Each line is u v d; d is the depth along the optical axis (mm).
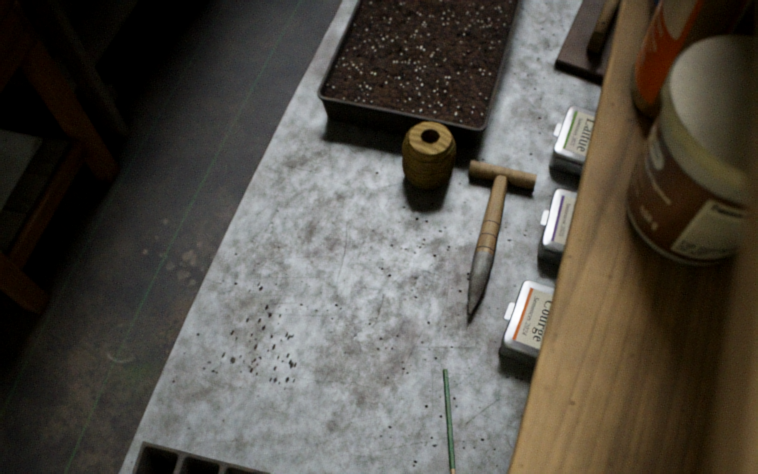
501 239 926
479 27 1001
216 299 901
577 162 924
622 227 449
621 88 490
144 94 2152
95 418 1793
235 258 920
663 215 406
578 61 1014
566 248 447
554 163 948
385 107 943
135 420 1790
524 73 1025
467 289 902
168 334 1868
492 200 917
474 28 1000
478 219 936
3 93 2173
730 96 345
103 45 1948
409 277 908
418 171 902
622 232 448
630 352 420
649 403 410
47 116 2133
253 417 848
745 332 109
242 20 2255
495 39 995
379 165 967
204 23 2254
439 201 946
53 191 1783
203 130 2095
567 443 402
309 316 891
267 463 830
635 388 413
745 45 357
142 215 1995
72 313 1894
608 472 396
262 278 910
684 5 386
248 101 2131
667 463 398
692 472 396
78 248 1963
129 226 1983
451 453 825
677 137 347
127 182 2036
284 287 905
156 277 1926
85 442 1772
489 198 928
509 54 1038
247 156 2058
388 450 834
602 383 414
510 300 896
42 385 1825
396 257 918
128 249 1958
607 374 416
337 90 952
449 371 865
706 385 413
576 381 414
